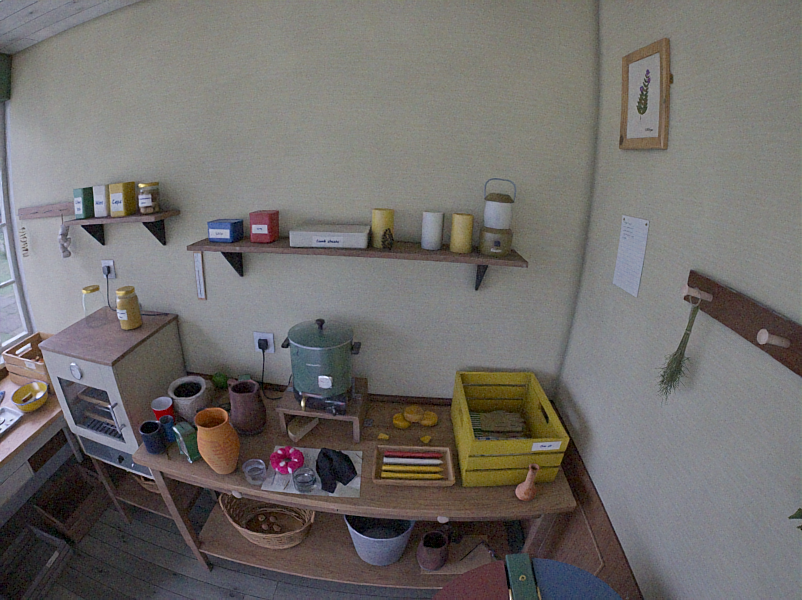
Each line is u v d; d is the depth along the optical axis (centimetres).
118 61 106.4
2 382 116.8
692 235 66.9
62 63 104.2
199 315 141.1
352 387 127.0
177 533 143.4
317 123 116.7
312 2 101.9
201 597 113.5
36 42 98.6
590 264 121.9
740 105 46.6
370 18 104.0
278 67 110.1
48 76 105.7
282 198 125.3
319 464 108.6
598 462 100.5
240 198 125.6
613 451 93.0
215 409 103.0
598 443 102.9
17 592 78.2
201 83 111.5
